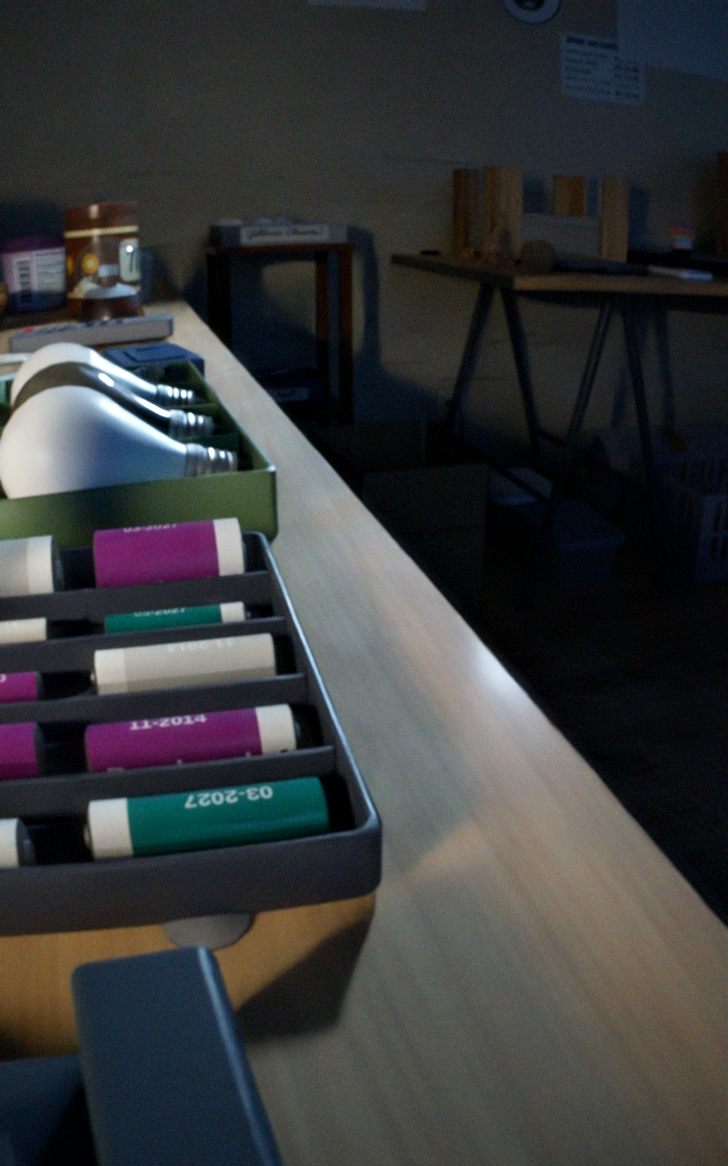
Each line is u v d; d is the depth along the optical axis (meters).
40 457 0.322
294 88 2.174
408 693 0.249
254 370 2.216
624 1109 0.121
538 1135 0.118
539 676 1.741
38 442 0.322
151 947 0.158
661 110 2.461
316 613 0.296
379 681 0.255
